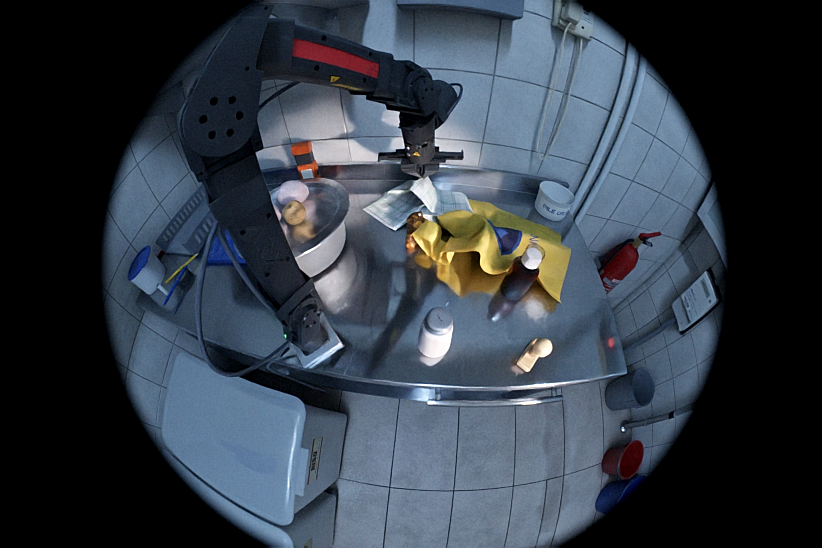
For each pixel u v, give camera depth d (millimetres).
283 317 254
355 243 532
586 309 423
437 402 398
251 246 184
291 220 403
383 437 942
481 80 437
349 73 166
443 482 800
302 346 307
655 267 882
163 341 524
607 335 382
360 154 647
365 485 784
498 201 636
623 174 546
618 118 387
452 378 354
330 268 488
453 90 309
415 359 375
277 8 153
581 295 445
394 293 452
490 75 423
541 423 945
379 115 542
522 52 354
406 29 346
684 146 343
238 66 81
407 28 344
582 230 786
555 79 362
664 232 679
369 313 426
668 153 406
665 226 652
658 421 565
